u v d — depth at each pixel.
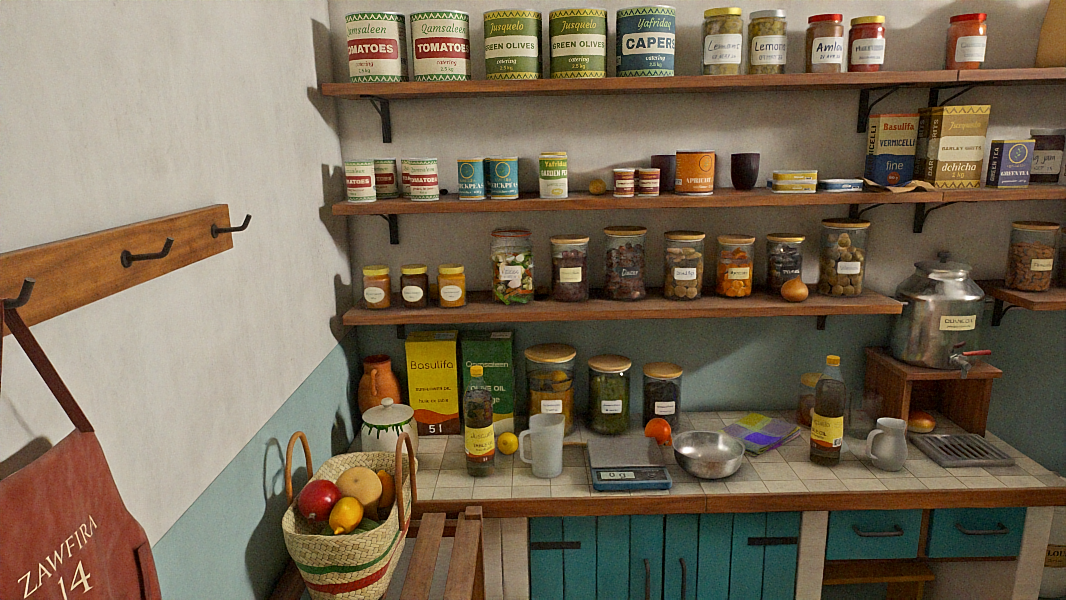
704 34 1.793
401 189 2.052
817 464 1.867
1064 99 2.003
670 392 2.050
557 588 1.834
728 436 1.882
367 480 1.457
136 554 0.855
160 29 1.046
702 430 1.917
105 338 0.895
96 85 0.888
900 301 1.994
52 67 0.807
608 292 1.968
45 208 0.790
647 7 1.727
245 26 1.361
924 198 1.789
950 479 1.774
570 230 2.086
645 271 1.961
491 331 2.111
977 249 2.109
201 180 1.165
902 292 1.985
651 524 1.789
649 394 2.062
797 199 1.787
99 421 0.879
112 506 0.816
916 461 1.872
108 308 0.903
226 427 1.239
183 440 1.087
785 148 2.031
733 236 1.964
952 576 2.118
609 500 1.718
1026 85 1.992
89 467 0.778
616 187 1.830
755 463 1.879
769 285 1.988
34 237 0.772
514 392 2.103
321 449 1.778
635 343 2.174
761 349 2.182
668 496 1.719
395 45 1.768
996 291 2.008
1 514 0.649
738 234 2.000
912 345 1.967
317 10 1.830
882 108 2.005
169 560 1.037
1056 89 1.996
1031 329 2.172
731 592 1.840
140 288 0.977
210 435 1.177
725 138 2.023
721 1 1.931
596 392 2.058
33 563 0.683
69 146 0.834
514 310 1.877
